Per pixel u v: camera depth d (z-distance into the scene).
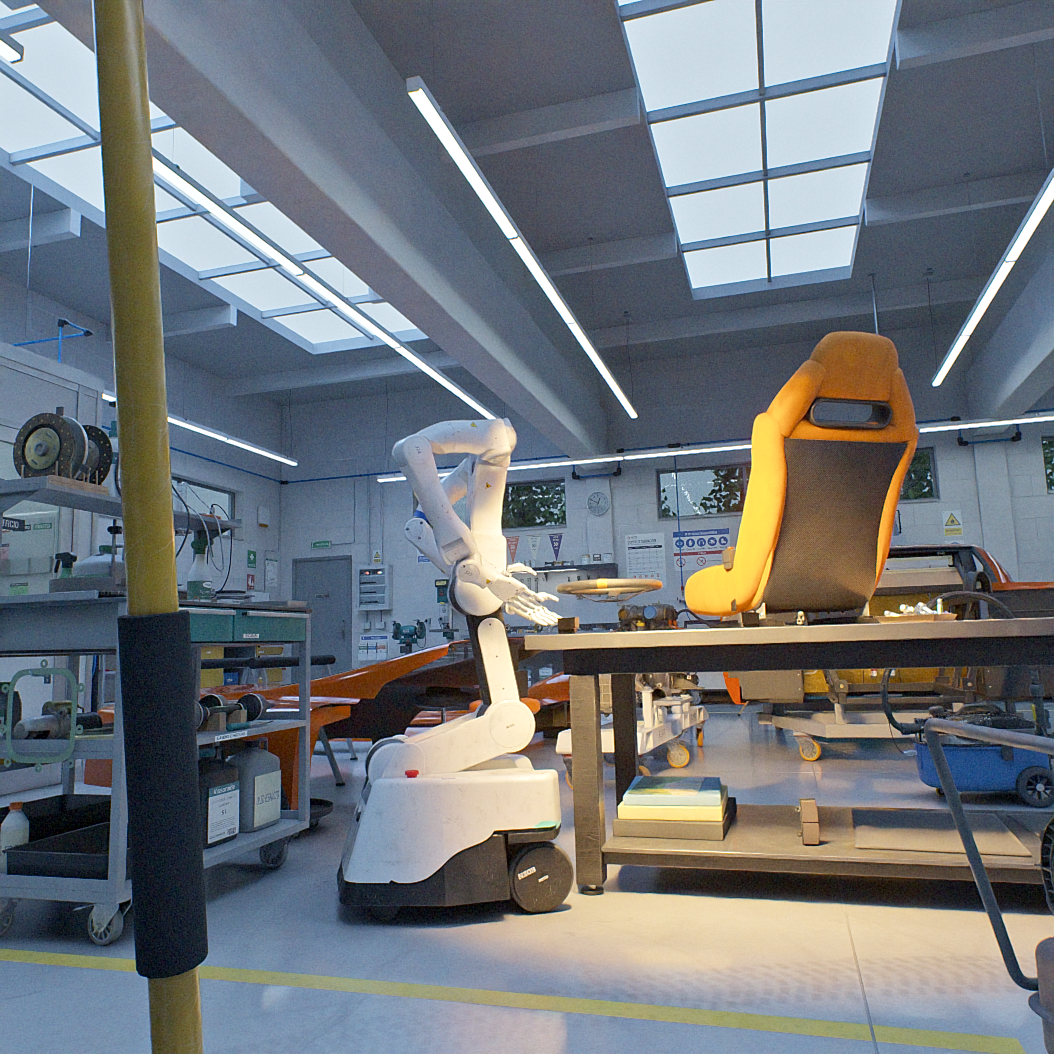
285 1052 1.592
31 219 7.066
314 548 12.177
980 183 6.955
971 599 4.714
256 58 3.712
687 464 10.831
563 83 5.600
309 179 4.104
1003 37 5.024
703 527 10.676
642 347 10.637
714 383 10.858
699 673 9.928
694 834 2.581
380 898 2.289
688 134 6.440
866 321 9.999
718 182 7.041
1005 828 2.585
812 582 2.732
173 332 9.151
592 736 2.569
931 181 6.957
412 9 4.916
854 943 2.065
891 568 9.906
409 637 11.220
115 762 2.205
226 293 8.894
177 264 8.177
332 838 3.403
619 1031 1.635
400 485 11.958
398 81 5.444
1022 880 2.223
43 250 7.663
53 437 2.481
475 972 1.953
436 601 11.587
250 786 2.851
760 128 6.351
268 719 3.121
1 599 2.372
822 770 4.756
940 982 1.821
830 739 6.184
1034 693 3.808
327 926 2.313
